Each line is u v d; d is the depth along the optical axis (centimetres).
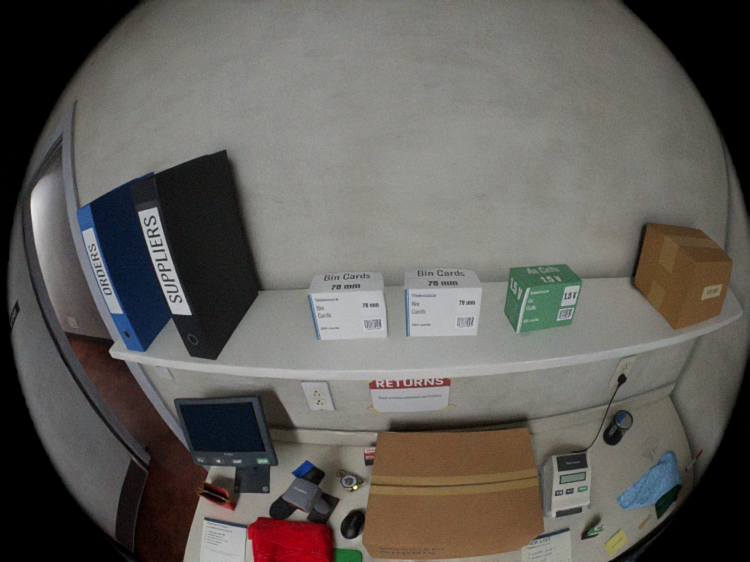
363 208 56.2
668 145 41.8
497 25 37.2
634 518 46.1
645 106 38.9
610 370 75.1
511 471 60.0
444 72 43.1
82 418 101.9
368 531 51.4
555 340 45.3
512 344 45.9
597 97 41.1
